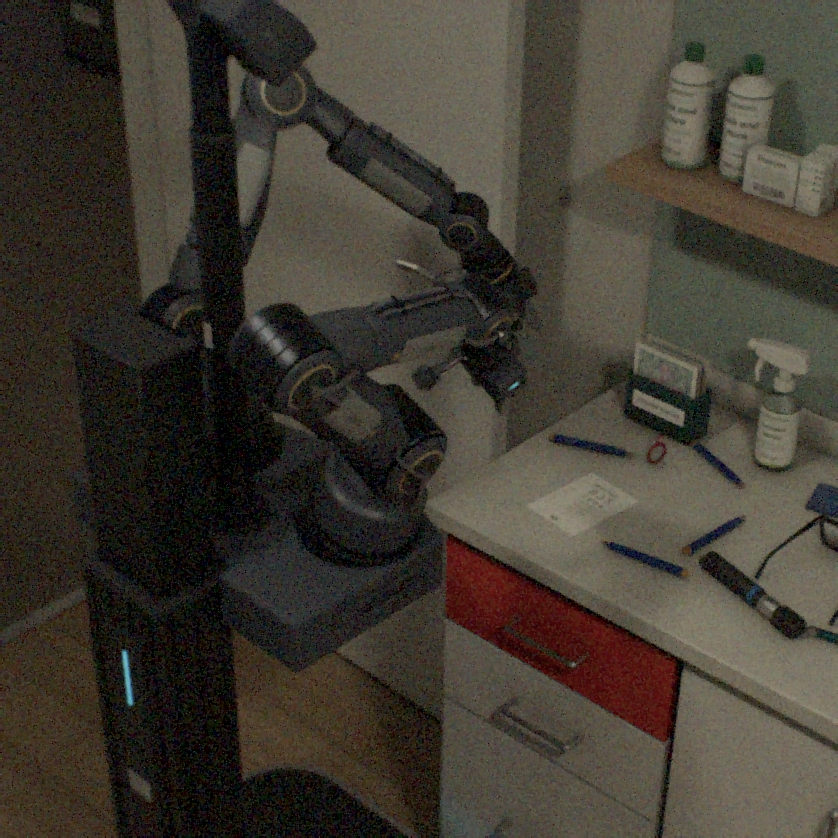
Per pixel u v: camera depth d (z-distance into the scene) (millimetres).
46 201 5183
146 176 3282
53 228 5027
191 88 1820
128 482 1947
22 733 3181
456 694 2603
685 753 2312
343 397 1755
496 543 2355
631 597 2261
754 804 2264
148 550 1980
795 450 2611
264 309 1668
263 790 2751
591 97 2638
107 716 2212
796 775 2188
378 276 2858
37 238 4963
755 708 2185
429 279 2672
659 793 2388
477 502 2429
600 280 2787
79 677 3327
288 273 3027
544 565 2311
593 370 2885
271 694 3324
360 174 2246
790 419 2498
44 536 3716
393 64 2623
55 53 6285
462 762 2669
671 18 2479
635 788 2414
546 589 2358
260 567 2059
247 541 2102
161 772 2166
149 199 3308
